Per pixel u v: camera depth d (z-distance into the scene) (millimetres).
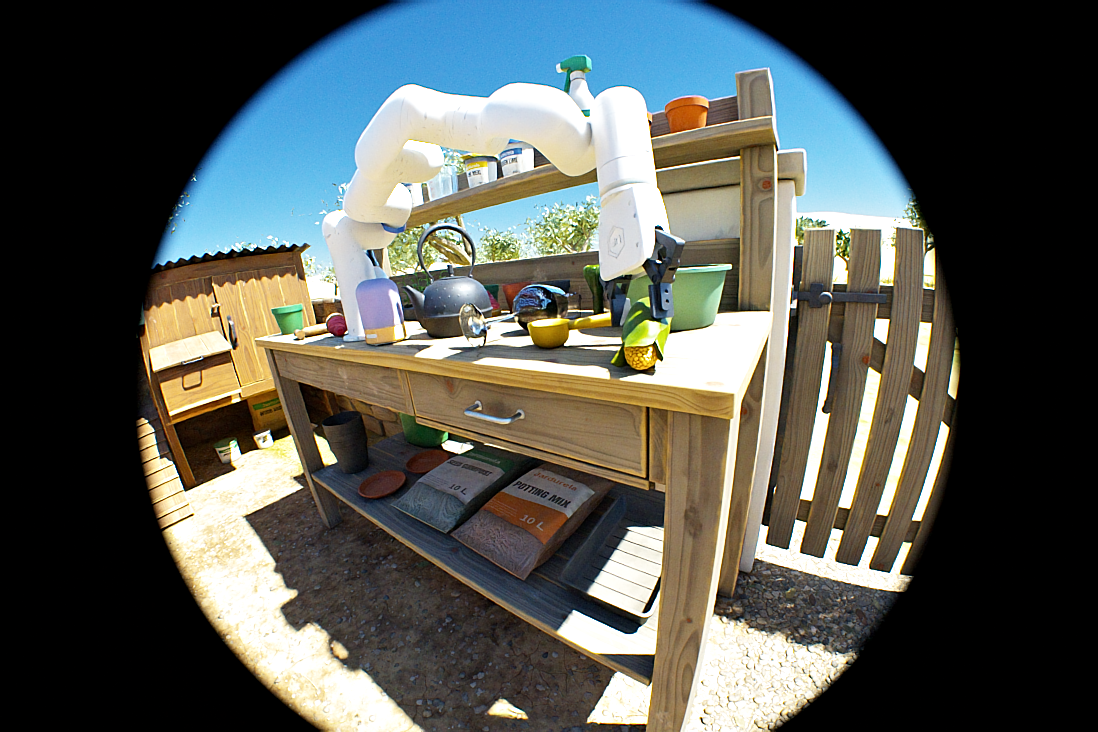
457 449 1515
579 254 1025
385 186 703
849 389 854
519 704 796
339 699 795
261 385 2173
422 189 1311
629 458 471
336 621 1041
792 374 933
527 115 420
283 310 1183
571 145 447
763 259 723
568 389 451
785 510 1043
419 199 1229
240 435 2628
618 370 434
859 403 848
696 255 846
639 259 415
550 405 524
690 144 648
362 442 1375
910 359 748
